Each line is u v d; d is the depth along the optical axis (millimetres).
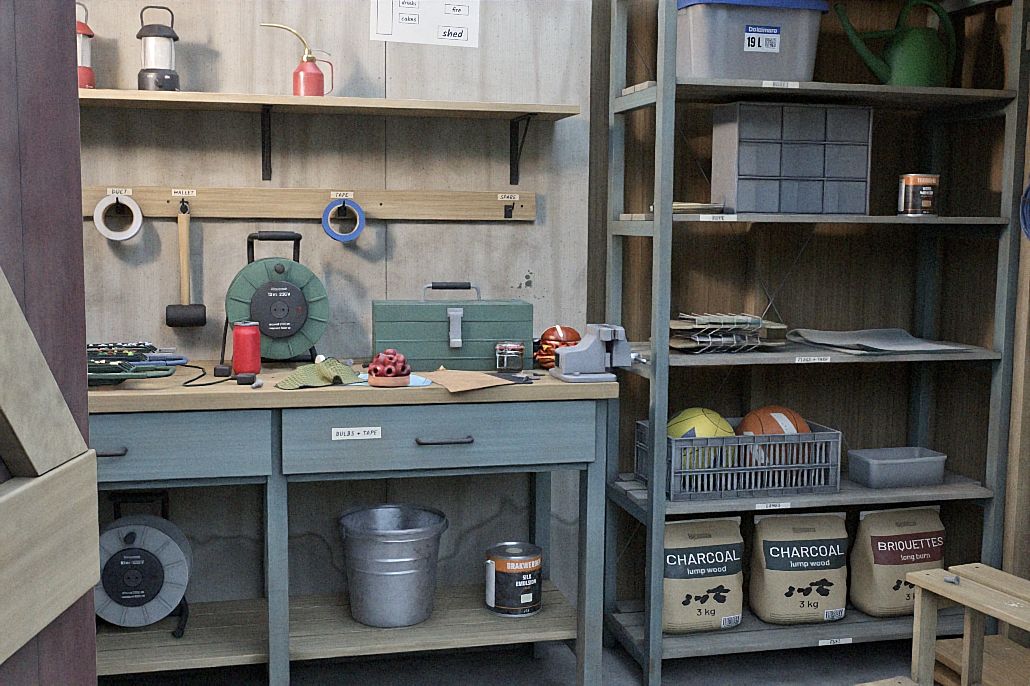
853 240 3548
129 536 2711
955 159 3508
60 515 842
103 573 2744
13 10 806
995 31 3313
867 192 3138
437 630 2848
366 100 2845
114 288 2985
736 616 3178
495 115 3046
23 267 829
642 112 3347
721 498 3064
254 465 2534
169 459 2490
